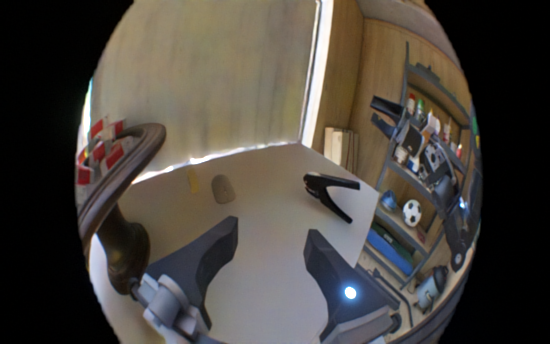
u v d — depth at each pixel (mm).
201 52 292
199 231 234
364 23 765
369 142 1274
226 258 94
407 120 162
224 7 250
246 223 281
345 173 596
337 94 1013
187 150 420
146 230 176
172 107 308
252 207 323
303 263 229
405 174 741
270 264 219
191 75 318
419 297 531
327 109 995
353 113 1345
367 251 1115
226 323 127
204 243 76
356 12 685
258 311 153
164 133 132
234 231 103
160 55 197
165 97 280
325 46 706
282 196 378
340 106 1131
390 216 912
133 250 113
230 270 194
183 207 267
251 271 201
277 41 449
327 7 556
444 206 105
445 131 362
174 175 350
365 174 1387
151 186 281
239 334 120
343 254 251
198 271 59
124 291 60
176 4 130
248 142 605
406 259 870
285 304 167
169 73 254
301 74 623
